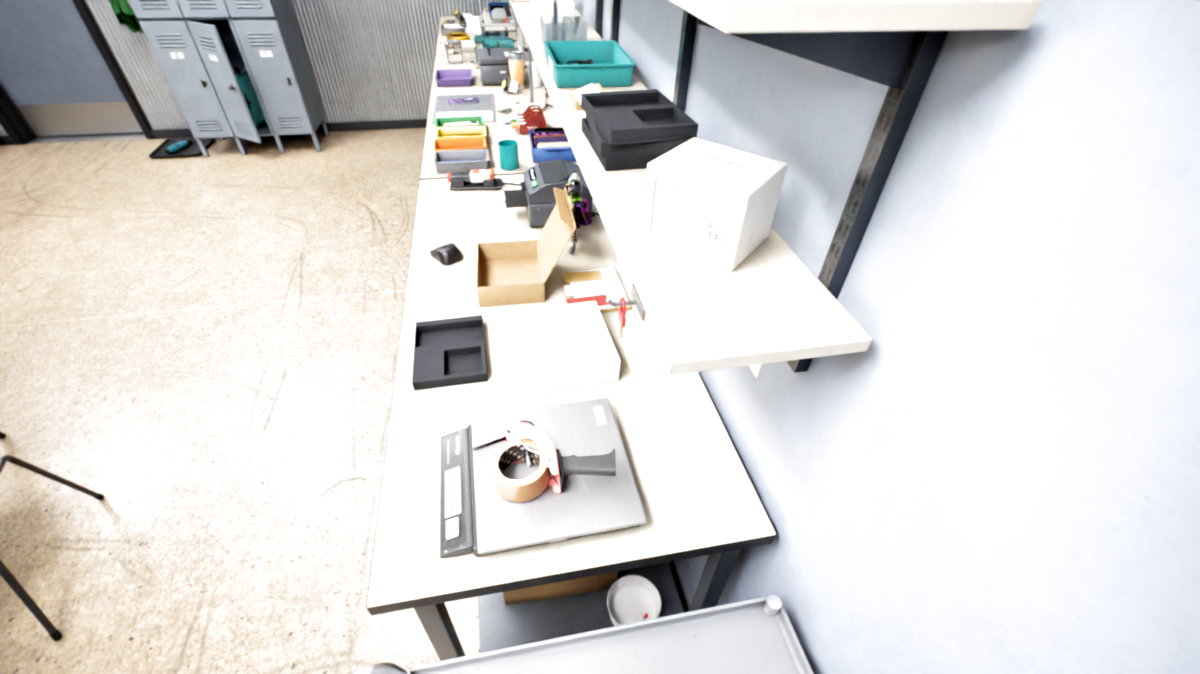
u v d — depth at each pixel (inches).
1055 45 16.23
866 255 25.68
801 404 33.05
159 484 78.68
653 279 27.75
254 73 155.46
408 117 190.25
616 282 58.38
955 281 20.79
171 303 111.51
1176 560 14.62
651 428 43.49
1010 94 17.79
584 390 46.55
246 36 149.25
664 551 35.49
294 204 146.13
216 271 120.81
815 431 31.82
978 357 20.14
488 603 58.18
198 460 82.05
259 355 100.20
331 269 122.57
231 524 74.15
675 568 66.95
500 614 57.35
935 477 22.91
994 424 19.78
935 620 23.83
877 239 24.81
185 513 75.24
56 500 76.26
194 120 160.38
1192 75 13.17
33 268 119.94
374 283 118.79
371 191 153.29
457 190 75.69
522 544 33.96
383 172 163.30
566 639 32.98
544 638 55.64
